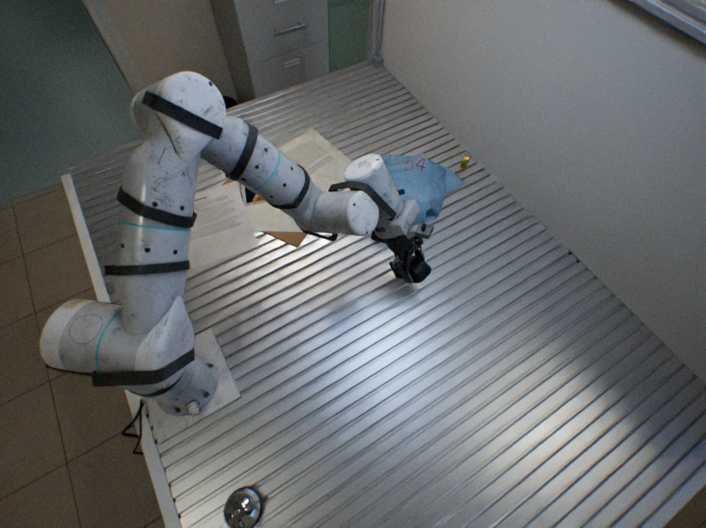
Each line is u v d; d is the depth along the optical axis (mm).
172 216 560
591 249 1114
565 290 1117
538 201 1208
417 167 1230
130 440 1635
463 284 1117
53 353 569
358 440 902
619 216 990
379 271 1131
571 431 926
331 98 1513
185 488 844
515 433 920
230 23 1791
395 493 851
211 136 576
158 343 564
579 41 881
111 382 560
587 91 917
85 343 563
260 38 1783
